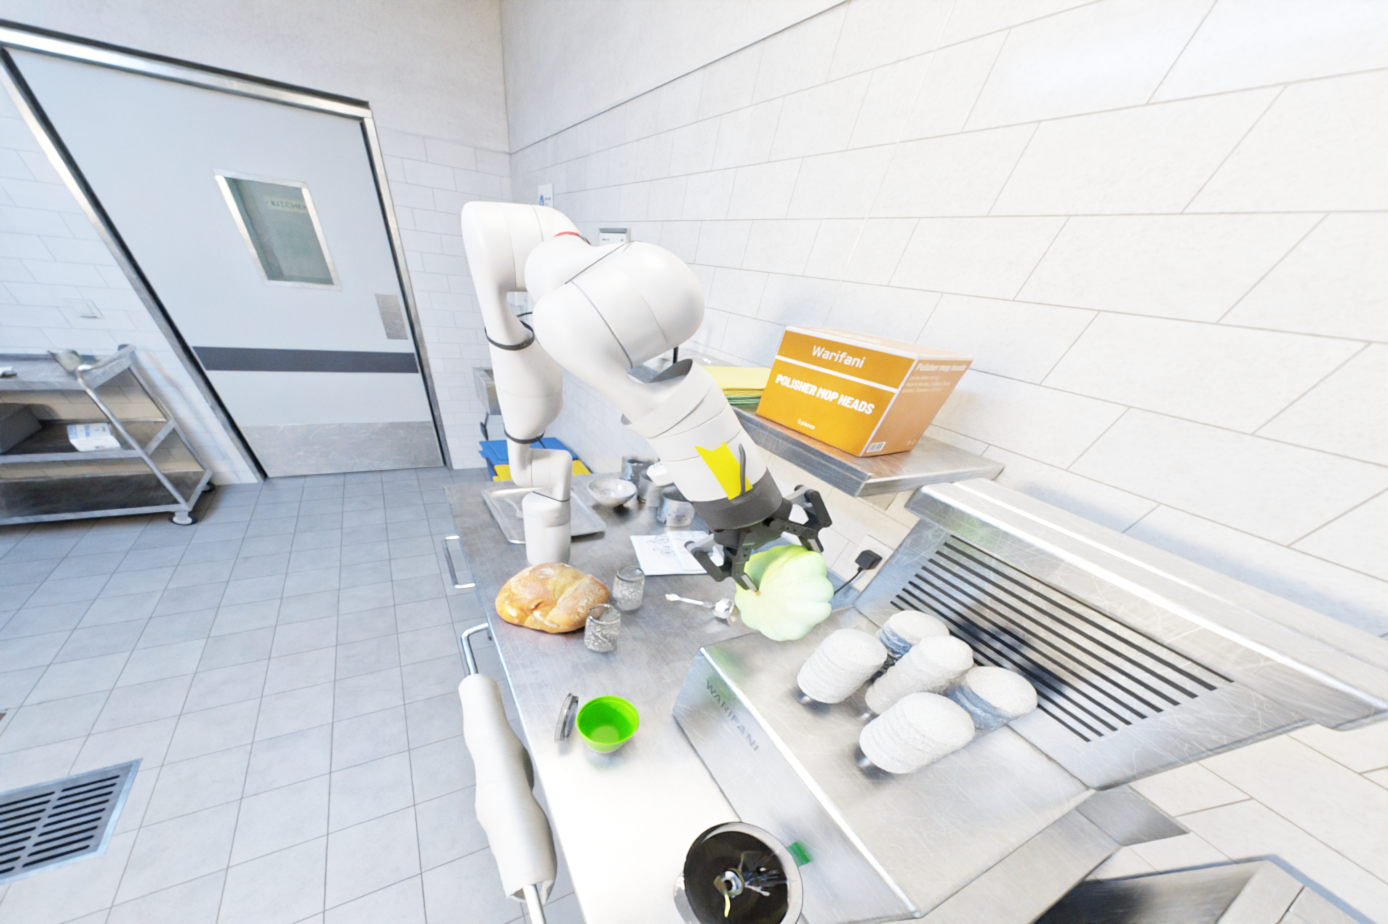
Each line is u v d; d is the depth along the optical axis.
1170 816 0.546
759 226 0.875
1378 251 0.347
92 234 1.735
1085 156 0.471
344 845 1.149
